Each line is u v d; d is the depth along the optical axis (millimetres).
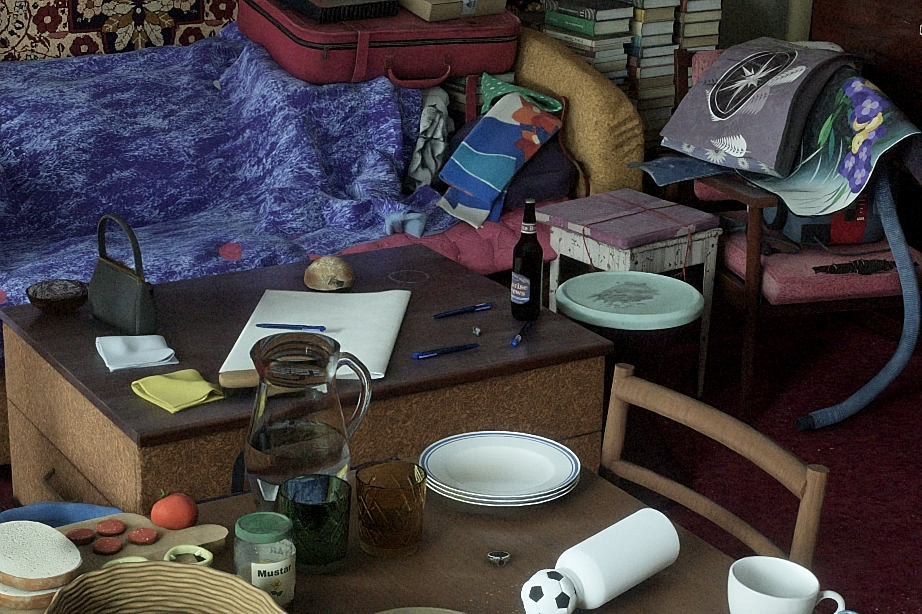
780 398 4506
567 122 4568
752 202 4124
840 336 4953
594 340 3461
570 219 4273
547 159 4491
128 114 4272
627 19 4844
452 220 4335
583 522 2061
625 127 4498
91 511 2867
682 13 4937
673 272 5460
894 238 4208
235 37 4676
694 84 4578
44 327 3453
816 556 3683
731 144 4255
